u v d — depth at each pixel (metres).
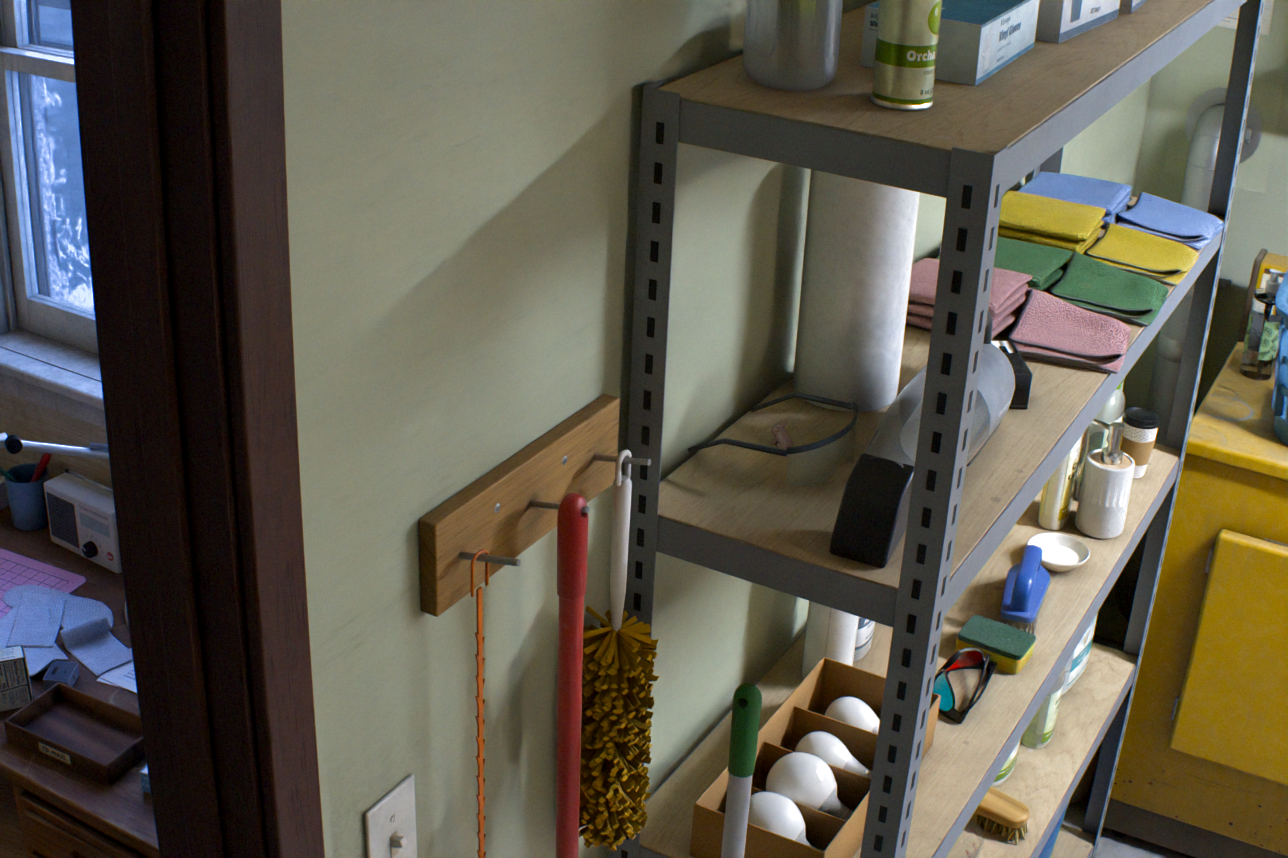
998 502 1.725
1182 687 3.073
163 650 1.264
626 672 1.635
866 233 1.816
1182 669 3.095
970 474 1.780
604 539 1.698
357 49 1.156
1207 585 2.971
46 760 2.272
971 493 1.741
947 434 1.473
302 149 1.133
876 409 1.916
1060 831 3.202
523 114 1.366
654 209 1.546
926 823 1.908
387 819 1.447
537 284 1.455
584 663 1.642
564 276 1.493
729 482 1.745
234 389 1.123
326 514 1.266
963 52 1.575
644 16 1.499
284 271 1.126
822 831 1.850
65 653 2.513
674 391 1.755
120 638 2.559
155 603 1.247
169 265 1.104
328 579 1.290
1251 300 3.318
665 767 2.003
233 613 1.201
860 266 1.832
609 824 1.722
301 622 1.246
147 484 1.182
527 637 1.605
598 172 1.499
